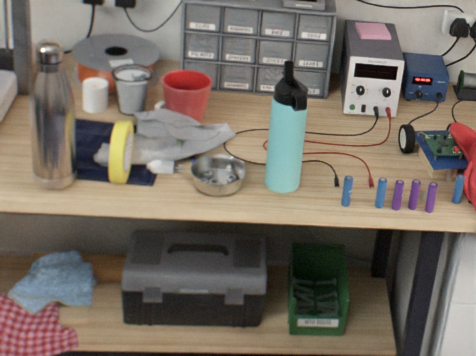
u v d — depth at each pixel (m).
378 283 2.572
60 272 2.306
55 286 2.315
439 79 2.252
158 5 2.224
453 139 2.010
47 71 1.601
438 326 2.059
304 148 1.994
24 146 1.827
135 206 1.710
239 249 2.338
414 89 2.254
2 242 2.462
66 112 1.642
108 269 2.387
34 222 2.449
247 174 1.866
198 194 1.775
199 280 2.234
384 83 2.126
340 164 1.959
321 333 2.340
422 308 1.980
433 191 1.823
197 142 1.922
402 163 2.004
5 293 2.239
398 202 1.825
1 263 2.397
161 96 2.099
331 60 2.169
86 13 2.206
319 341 2.327
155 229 2.516
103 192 1.731
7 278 2.350
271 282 2.502
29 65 1.973
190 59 2.116
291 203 1.799
